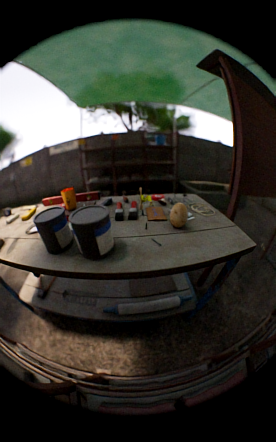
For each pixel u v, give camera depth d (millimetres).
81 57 413
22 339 363
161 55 473
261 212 2293
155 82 1201
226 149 2884
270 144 401
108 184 3385
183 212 409
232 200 600
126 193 3540
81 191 3417
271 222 1785
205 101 1538
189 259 313
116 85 1326
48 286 753
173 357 446
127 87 1428
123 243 394
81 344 546
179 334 620
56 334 569
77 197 754
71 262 318
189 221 494
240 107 297
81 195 751
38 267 286
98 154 2963
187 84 1071
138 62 668
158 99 1991
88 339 599
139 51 434
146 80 1158
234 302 719
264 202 2573
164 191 3238
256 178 551
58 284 814
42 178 3092
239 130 390
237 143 447
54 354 383
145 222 504
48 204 750
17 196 3202
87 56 425
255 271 924
